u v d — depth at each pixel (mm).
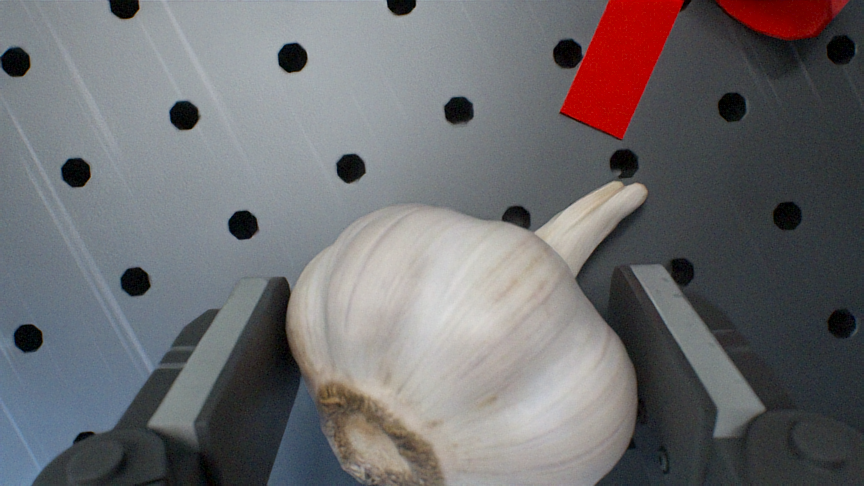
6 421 126
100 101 125
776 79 126
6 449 127
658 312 83
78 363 126
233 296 92
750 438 60
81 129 125
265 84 125
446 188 126
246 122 125
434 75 125
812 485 54
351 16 124
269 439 88
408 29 125
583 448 76
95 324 126
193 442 67
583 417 76
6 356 126
